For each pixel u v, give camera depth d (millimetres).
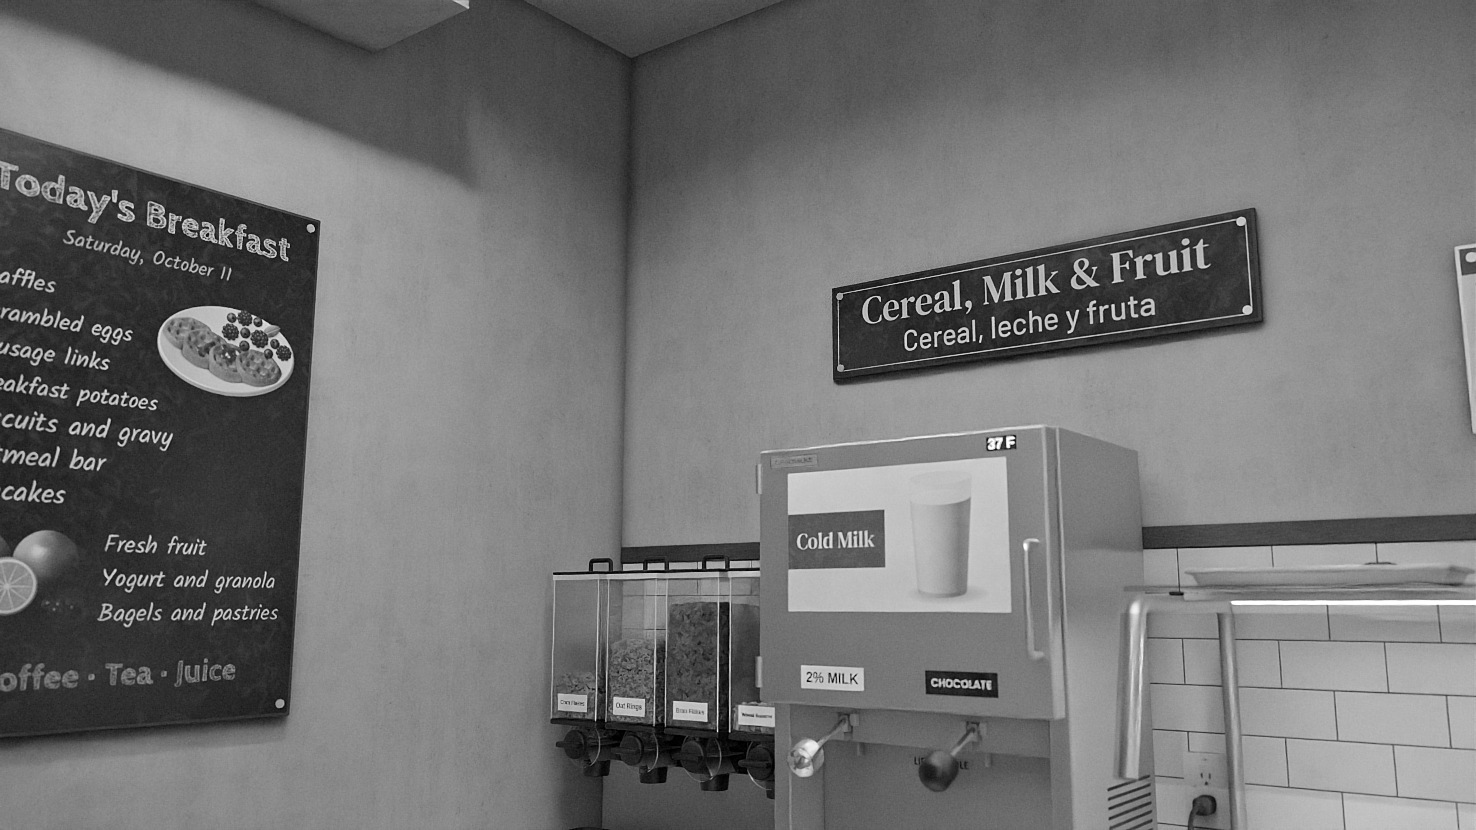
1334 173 1947
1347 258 1918
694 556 2669
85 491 1835
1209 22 2109
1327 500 1889
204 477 1989
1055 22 2296
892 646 1831
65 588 1797
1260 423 1966
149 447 1920
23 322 1787
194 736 1953
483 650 2452
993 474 1764
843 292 2494
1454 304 1816
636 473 2817
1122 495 1951
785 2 2726
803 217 2611
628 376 2876
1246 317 1983
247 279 2088
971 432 1798
